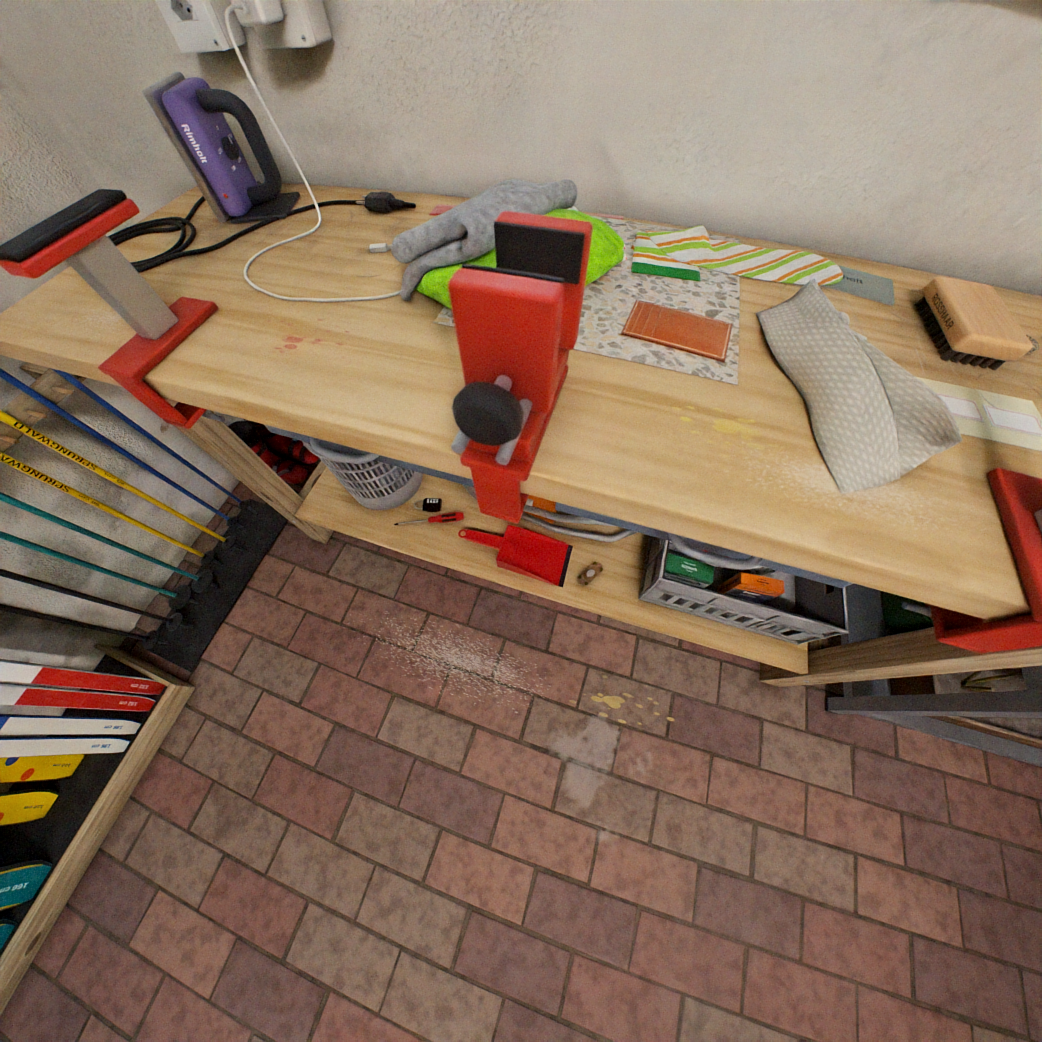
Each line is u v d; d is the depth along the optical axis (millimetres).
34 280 729
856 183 428
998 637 281
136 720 968
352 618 1130
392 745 968
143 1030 695
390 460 515
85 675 834
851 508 296
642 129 450
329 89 508
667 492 307
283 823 881
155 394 413
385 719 998
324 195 603
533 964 752
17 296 713
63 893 784
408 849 856
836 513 294
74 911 791
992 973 706
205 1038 692
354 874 832
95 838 835
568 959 755
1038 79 316
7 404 682
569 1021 708
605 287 444
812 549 282
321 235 533
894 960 728
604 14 375
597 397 358
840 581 416
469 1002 723
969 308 369
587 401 356
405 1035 699
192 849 853
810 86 370
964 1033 666
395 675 1051
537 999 724
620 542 1004
